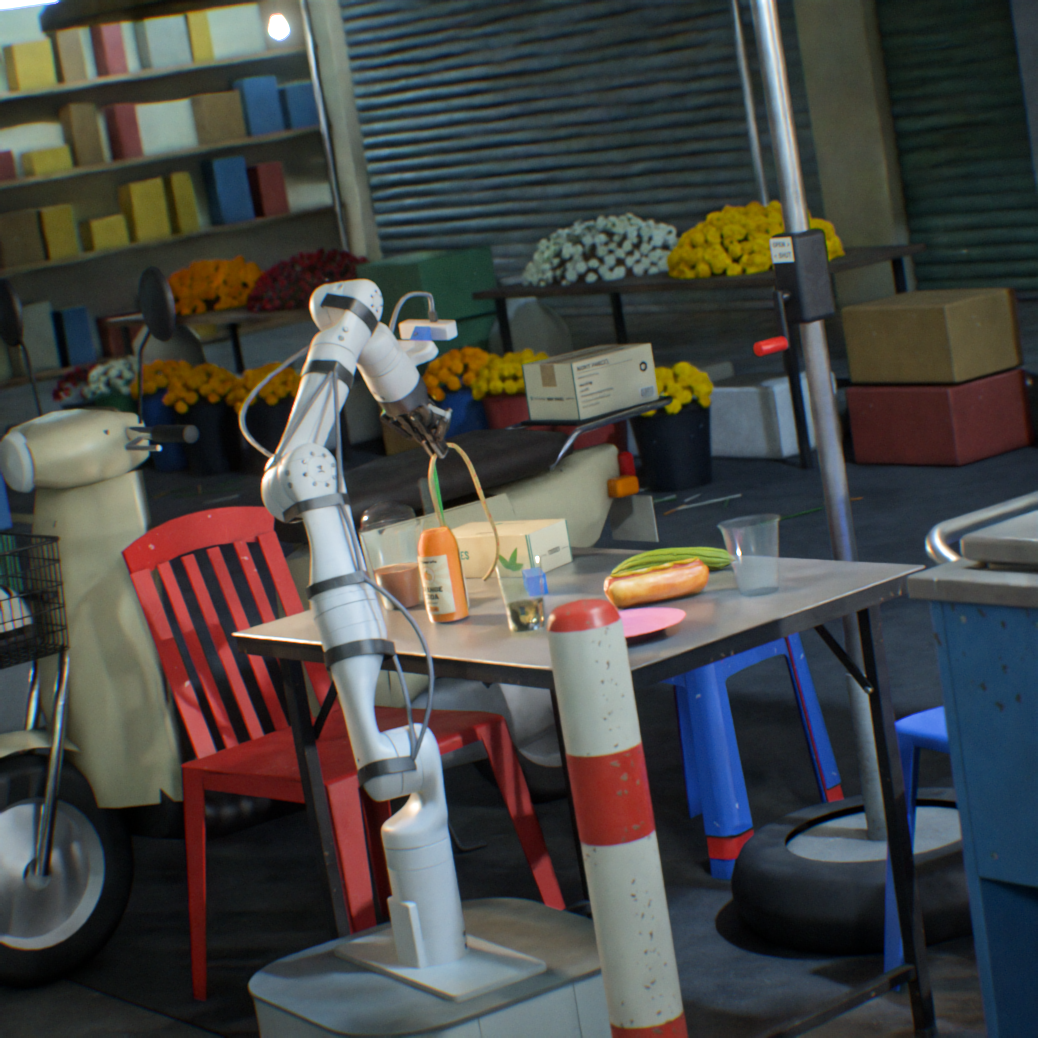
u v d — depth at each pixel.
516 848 5.455
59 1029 4.781
